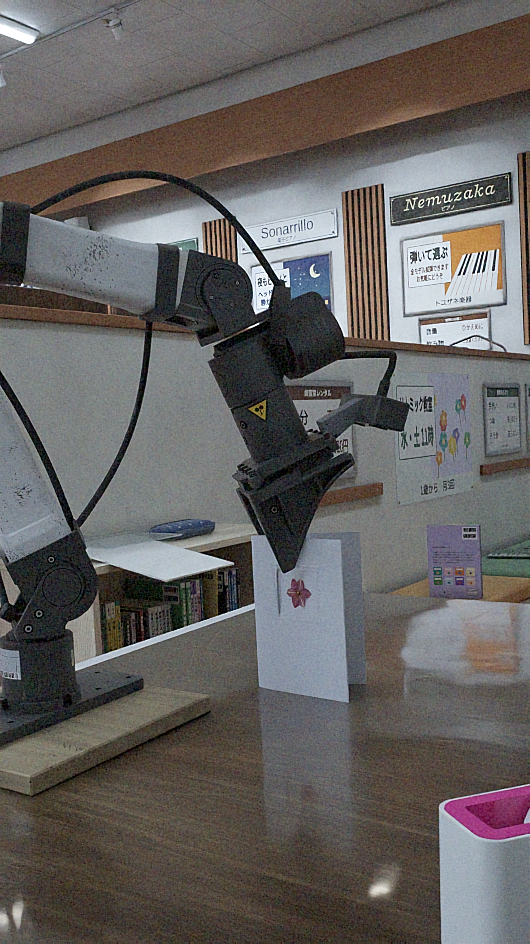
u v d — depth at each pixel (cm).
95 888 51.2
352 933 45.4
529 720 75.3
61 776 66.7
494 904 38.1
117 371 227.1
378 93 615.2
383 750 70.2
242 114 681.1
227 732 76.1
